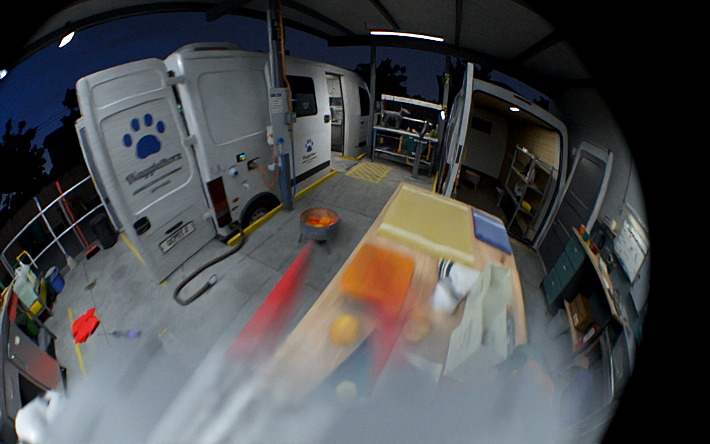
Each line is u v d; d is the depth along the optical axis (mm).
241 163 2151
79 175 5467
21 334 584
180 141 1510
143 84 951
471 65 884
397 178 3441
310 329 523
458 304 533
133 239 1439
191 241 2038
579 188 808
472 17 647
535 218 1992
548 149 1384
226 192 2153
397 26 1769
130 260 2129
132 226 1397
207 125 1628
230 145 1926
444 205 967
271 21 1079
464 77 1224
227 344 50
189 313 1581
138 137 1164
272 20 1077
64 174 4770
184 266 1996
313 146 2944
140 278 1895
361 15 1672
